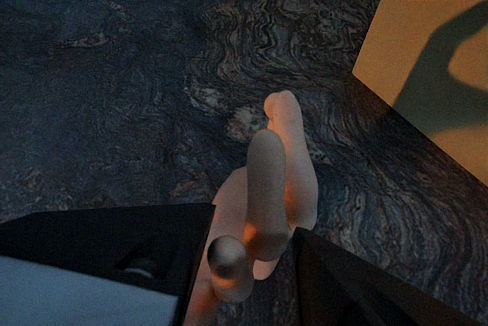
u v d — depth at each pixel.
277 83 0.278
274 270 0.209
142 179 0.244
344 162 0.240
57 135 0.268
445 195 0.224
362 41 0.295
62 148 0.262
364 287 0.061
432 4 0.182
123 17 0.330
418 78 0.219
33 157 0.260
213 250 0.071
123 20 0.328
